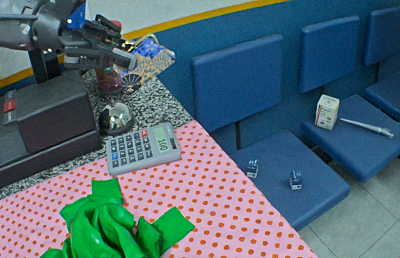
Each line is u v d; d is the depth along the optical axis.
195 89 1.176
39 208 0.568
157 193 0.586
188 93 1.290
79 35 0.475
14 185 0.620
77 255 0.429
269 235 0.498
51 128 0.615
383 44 1.635
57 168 0.655
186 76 1.249
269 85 1.332
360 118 1.476
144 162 0.628
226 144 1.522
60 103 0.603
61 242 0.508
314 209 1.105
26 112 0.583
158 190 0.592
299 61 1.405
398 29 1.658
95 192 0.591
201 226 0.524
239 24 1.251
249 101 1.319
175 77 1.228
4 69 0.897
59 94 0.622
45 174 0.642
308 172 1.243
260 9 1.263
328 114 1.395
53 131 0.620
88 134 0.664
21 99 0.625
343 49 1.467
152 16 1.071
